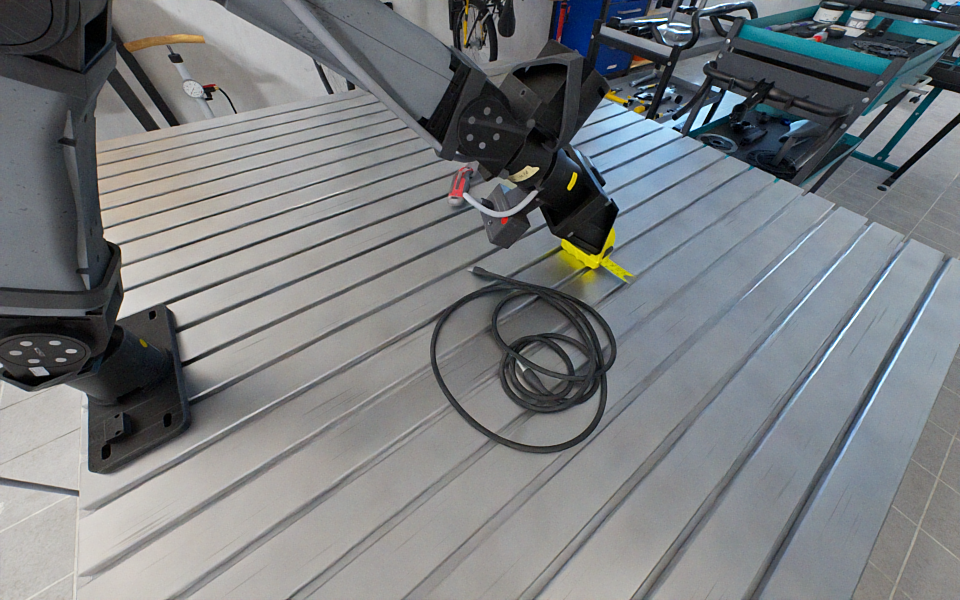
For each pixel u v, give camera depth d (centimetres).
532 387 37.5
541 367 37.4
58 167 19.7
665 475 32.3
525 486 31.2
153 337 38.5
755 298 47.3
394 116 79.8
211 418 34.0
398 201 58.5
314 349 39.4
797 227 58.2
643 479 32.1
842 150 138.0
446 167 66.2
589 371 37.1
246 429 33.4
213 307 42.7
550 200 38.1
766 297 47.5
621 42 129.0
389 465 31.9
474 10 215.5
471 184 62.9
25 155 18.5
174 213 54.1
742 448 34.1
